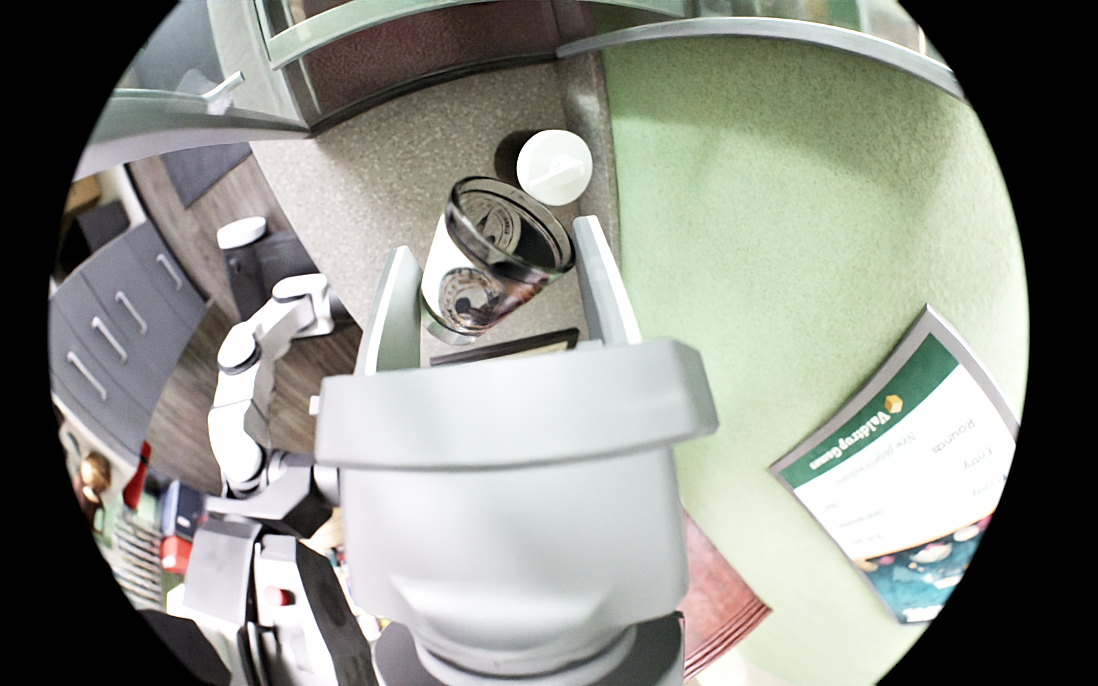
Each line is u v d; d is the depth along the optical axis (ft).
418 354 0.360
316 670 0.333
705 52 0.465
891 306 0.360
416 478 0.179
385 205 1.004
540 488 0.172
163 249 1.401
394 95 0.666
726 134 0.605
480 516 0.166
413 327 0.355
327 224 0.914
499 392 0.196
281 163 0.670
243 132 0.220
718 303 1.010
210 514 3.175
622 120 0.921
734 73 0.447
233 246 2.090
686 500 2.117
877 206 0.310
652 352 0.199
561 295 1.798
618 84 0.809
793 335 0.727
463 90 0.857
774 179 0.554
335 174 0.821
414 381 0.204
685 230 0.986
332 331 3.414
